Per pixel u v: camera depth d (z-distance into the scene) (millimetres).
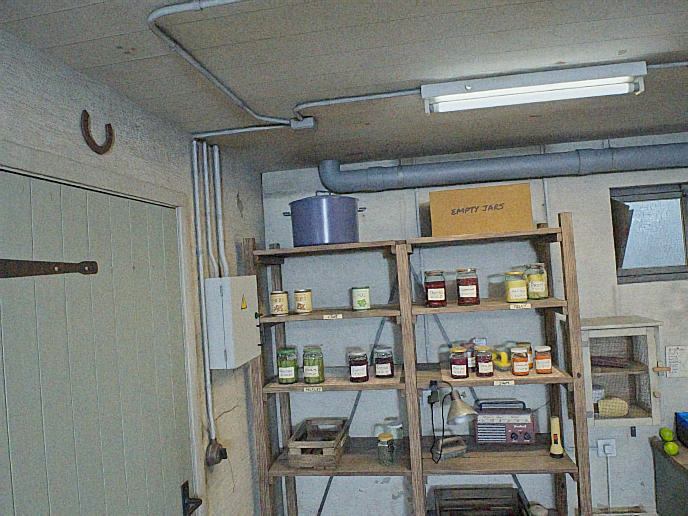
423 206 2503
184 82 1348
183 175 1753
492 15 1088
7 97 989
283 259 2571
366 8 1026
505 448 2205
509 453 2144
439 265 2484
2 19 947
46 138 1094
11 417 943
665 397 2298
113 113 1358
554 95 1444
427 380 2085
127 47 1117
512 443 2230
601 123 2067
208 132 1815
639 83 1403
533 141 2326
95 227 1249
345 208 2210
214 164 2004
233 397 2053
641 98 1749
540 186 2413
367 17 1065
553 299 2061
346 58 1270
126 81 1308
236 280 1883
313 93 1508
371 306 2383
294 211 2247
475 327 2448
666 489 2168
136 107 1476
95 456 1177
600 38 1233
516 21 1122
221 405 1927
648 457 2304
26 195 1026
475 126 2002
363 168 2556
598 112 1900
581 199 2381
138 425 1367
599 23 1150
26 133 1035
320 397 2565
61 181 1133
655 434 2301
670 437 2238
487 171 2322
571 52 1313
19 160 995
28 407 987
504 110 1807
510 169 2305
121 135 1390
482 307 2009
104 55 1146
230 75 1325
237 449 2051
